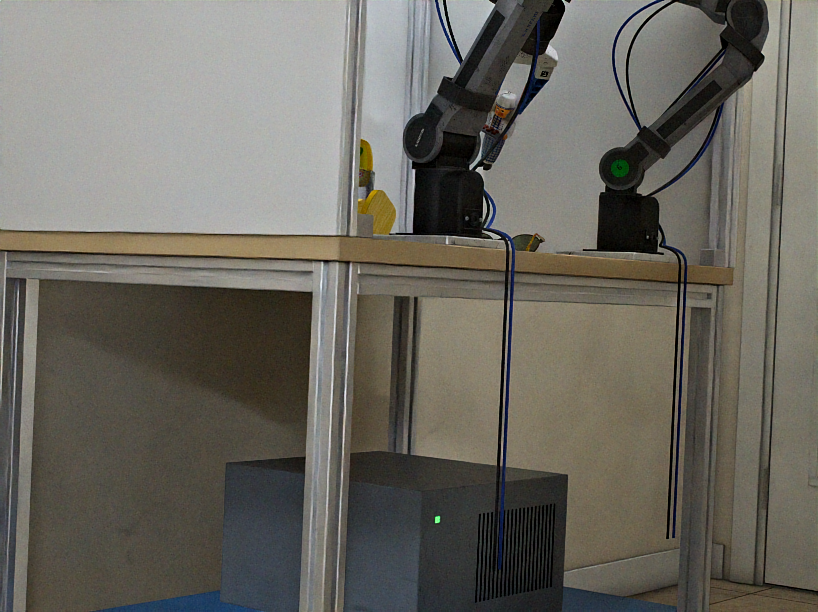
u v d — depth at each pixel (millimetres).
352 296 1806
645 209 2325
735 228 2490
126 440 2589
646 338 3879
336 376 1791
